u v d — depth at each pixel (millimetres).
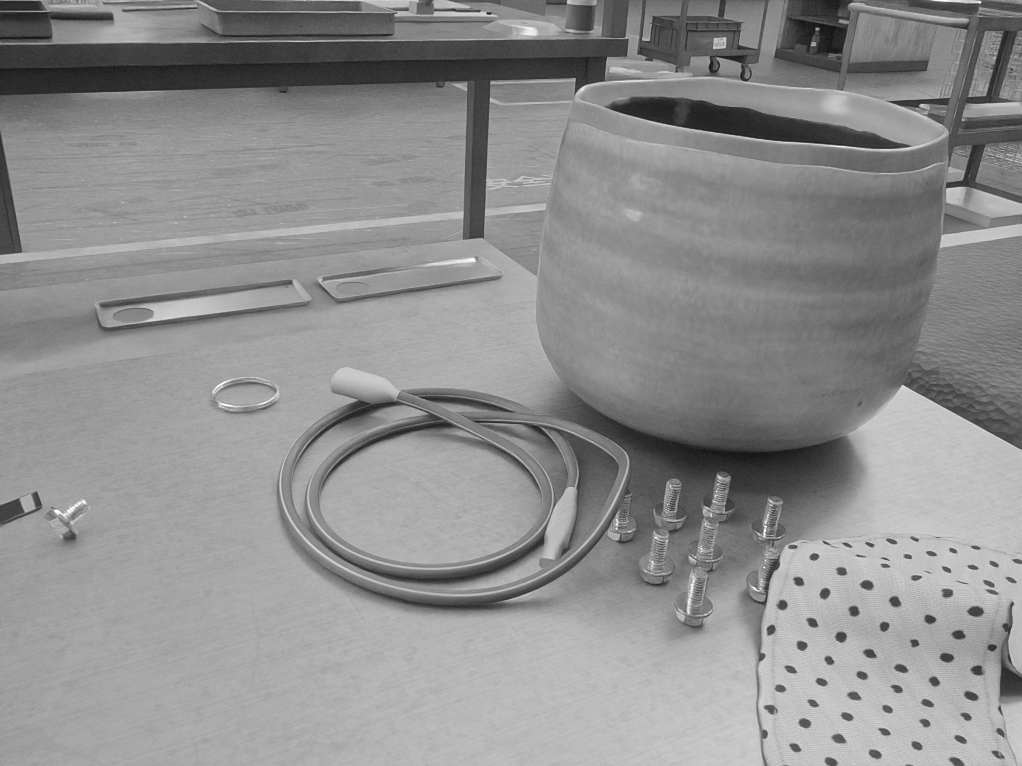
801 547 316
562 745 262
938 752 264
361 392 411
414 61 1928
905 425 440
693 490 381
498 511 360
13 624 292
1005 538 363
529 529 351
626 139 350
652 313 356
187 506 352
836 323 348
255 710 267
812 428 371
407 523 350
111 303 2235
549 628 304
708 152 332
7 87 1618
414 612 307
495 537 345
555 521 343
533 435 413
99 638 289
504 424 420
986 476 403
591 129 366
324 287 2385
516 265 2644
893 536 356
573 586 323
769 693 280
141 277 2412
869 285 348
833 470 400
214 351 470
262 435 400
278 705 269
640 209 351
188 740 256
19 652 282
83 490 358
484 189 2780
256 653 287
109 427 399
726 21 6993
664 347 359
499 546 341
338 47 1806
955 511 377
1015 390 472
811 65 8048
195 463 378
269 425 408
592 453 402
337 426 411
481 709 272
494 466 389
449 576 320
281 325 2195
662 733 267
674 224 344
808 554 313
